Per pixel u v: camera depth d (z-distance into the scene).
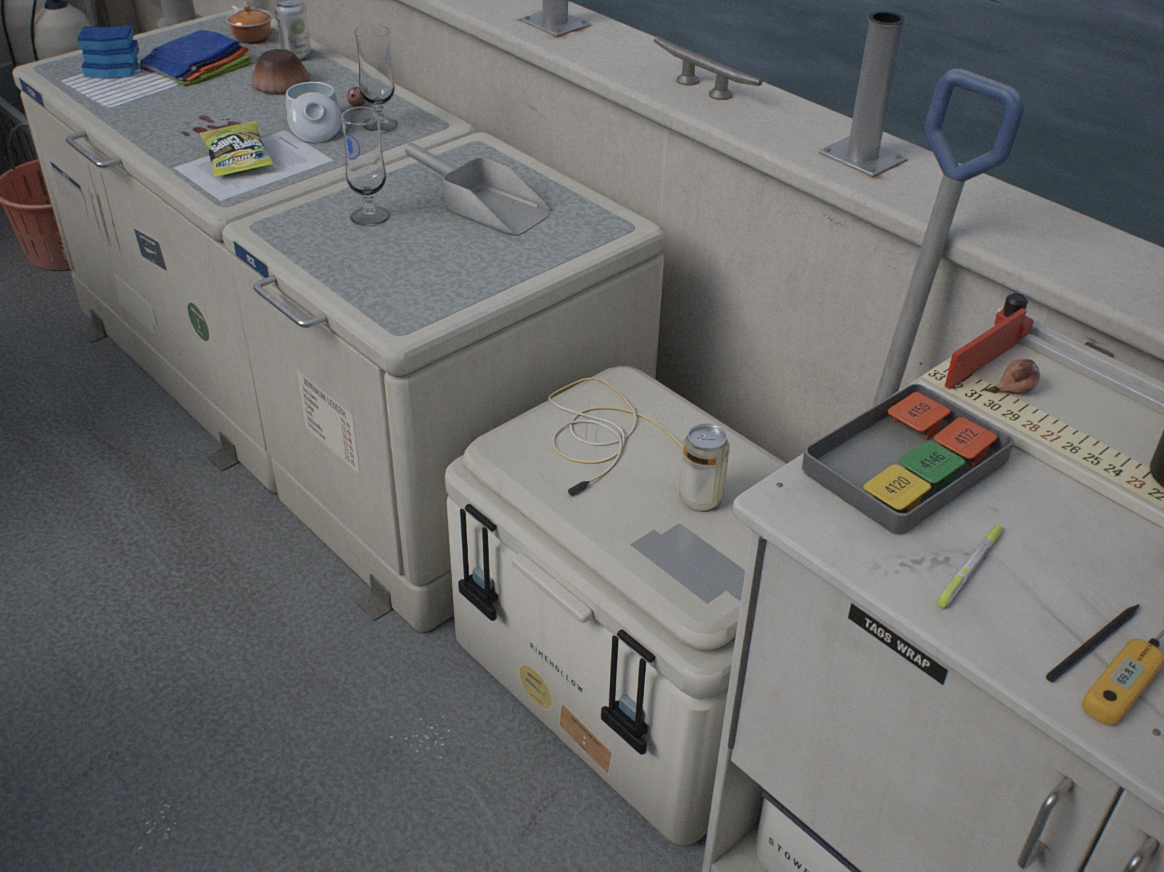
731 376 2.342
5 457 2.591
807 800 1.507
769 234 2.109
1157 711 1.108
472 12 2.463
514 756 2.022
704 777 1.771
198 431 2.664
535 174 2.271
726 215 2.169
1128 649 1.138
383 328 1.881
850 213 1.920
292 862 1.869
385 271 2.006
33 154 3.369
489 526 1.867
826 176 1.938
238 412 2.451
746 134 2.050
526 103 2.467
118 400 2.745
